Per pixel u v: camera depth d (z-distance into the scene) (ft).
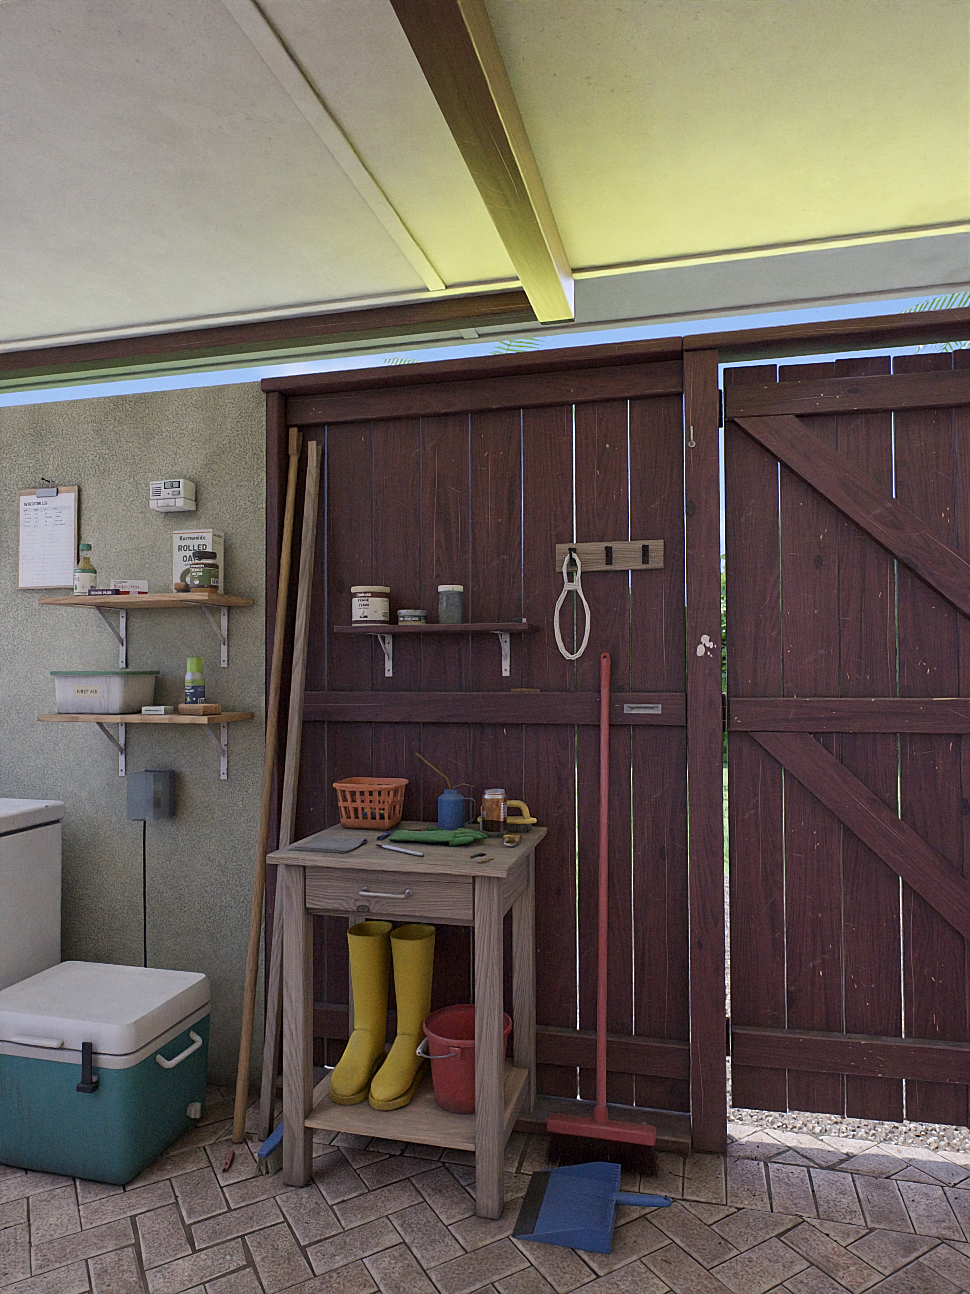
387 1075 6.815
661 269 7.395
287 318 8.394
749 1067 7.176
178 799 8.301
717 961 6.969
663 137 5.606
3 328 8.694
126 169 5.941
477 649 7.859
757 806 7.213
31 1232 6.015
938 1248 5.794
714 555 7.051
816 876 7.104
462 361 7.592
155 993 7.187
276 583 8.080
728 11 4.532
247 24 4.569
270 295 7.953
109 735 8.279
